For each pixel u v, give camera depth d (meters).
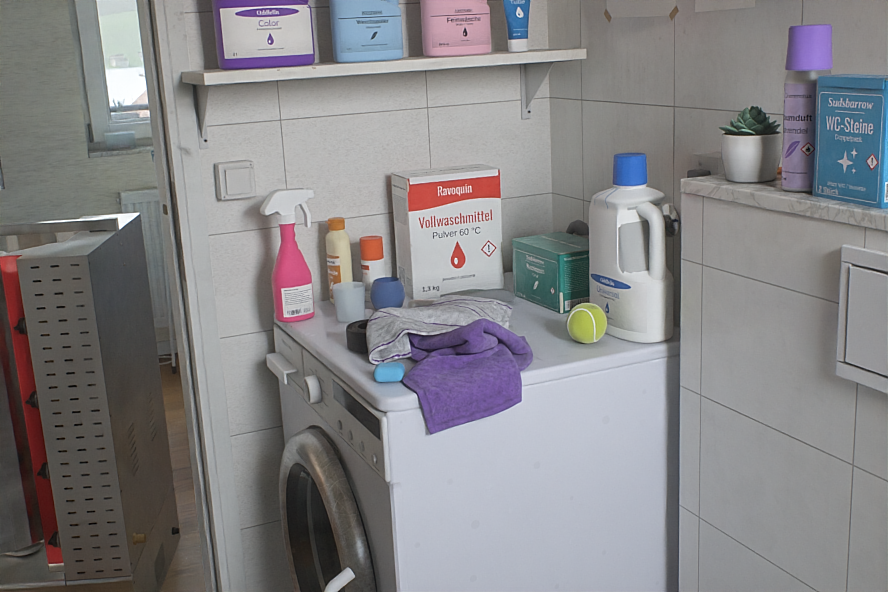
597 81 1.999
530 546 1.616
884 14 1.359
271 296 2.017
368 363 1.628
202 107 1.845
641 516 1.695
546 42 2.144
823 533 1.363
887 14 1.355
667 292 1.637
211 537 2.108
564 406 1.587
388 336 1.615
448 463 1.524
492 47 2.097
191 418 2.046
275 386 2.059
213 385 1.997
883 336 1.200
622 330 1.671
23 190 4.314
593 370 1.596
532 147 2.182
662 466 1.691
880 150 1.209
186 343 2.001
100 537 2.361
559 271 1.829
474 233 2.007
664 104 1.818
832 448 1.324
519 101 2.147
